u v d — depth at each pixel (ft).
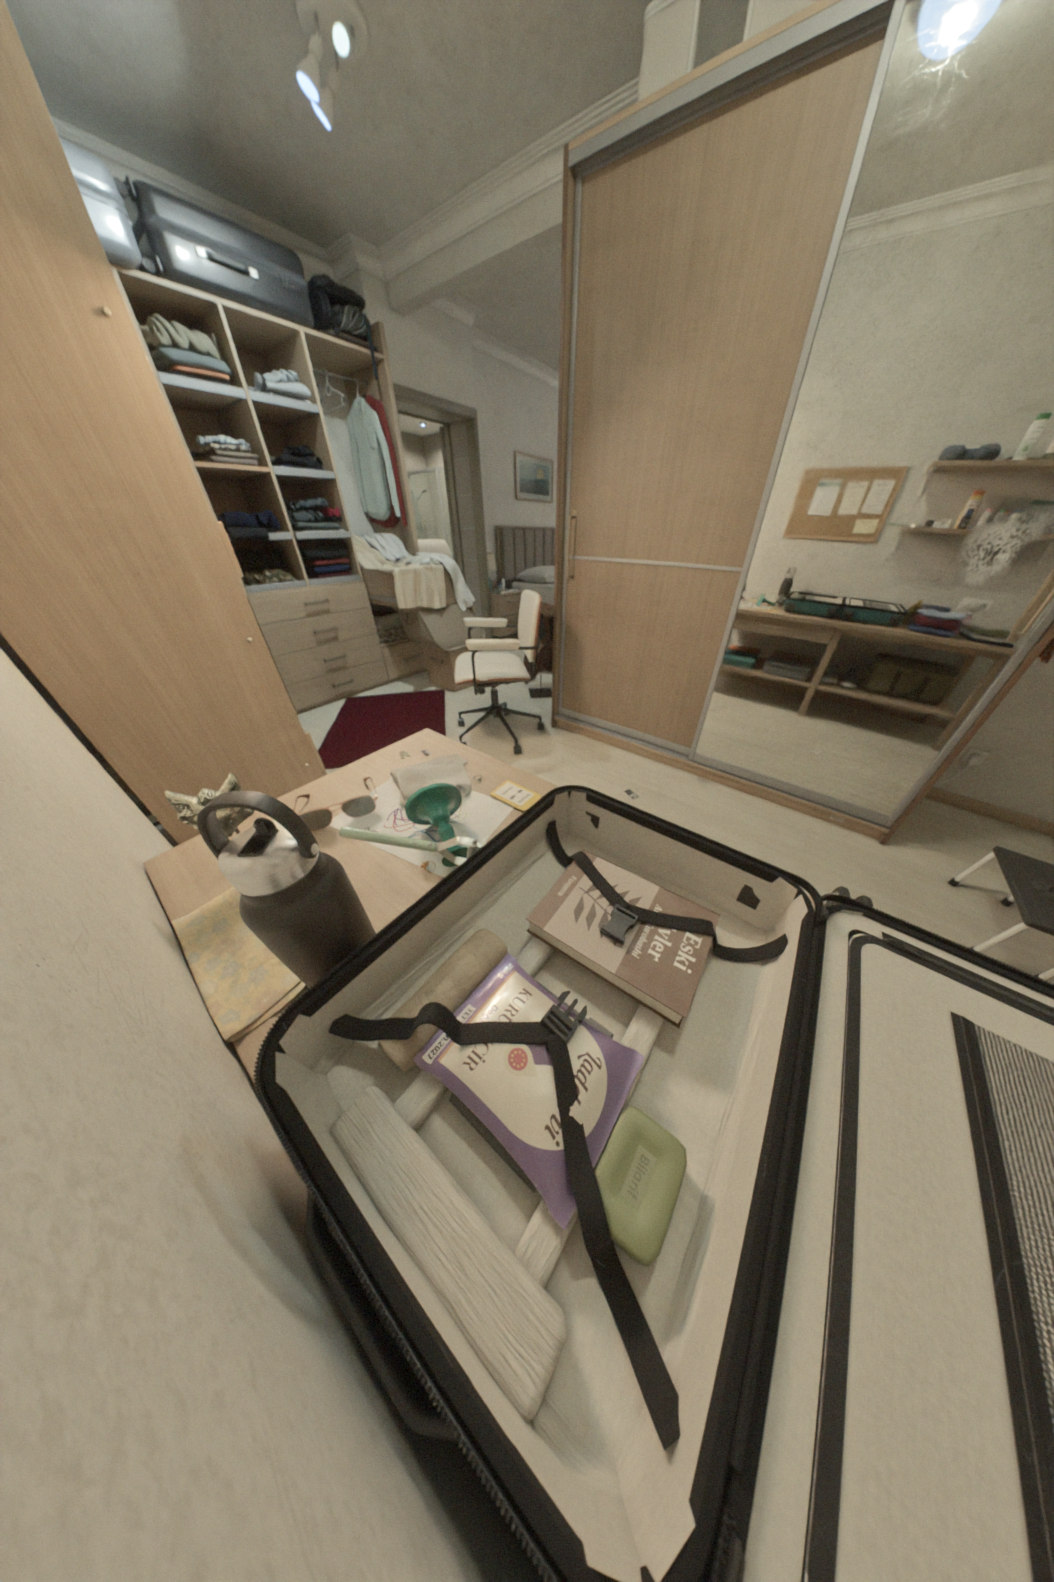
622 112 3.278
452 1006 1.189
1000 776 5.596
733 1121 0.991
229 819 1.684
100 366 2.459
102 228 4.109
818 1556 0.417
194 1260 0.483
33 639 2.696
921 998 1.031
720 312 3.758
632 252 3.899
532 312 9.069
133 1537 0.244
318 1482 0.390
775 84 2.812
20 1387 0.256
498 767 2.642
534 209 5.477
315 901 0.984
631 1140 0.913
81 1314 0.326
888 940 1.177
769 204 3.186
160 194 4.415
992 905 4.421
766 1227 0.666
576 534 5.997
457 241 6.309
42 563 2.598
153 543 3.041
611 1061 1.051
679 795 6.283
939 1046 0.926
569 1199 0.835
